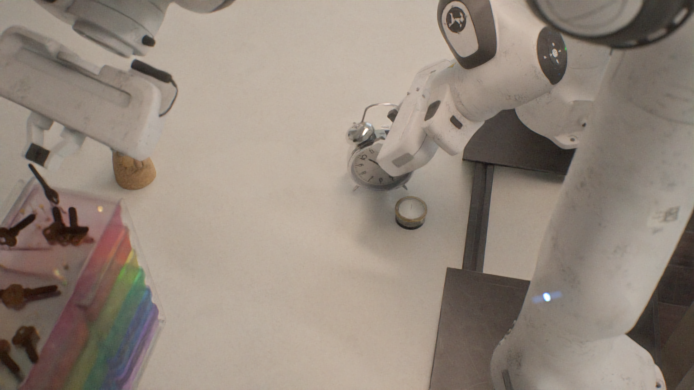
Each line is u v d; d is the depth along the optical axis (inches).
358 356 42.61
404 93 55.92
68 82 30.43
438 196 49.85
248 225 48.28
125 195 49.76
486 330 42.05
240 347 42.92
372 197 49.76
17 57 31.11
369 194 49.92
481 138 51.15
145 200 49.51
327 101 55.35
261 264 46.43
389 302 44.80
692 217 86.66
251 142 52.77
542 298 27.90
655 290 45.56
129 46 30.84
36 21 60.90
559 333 33.38
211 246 47.25
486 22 37.48
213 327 43.70
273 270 46.17
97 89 30.11
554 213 28.27
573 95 48.56
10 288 31.39
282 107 54.94
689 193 25.58
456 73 40.30
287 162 51.63
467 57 38.46
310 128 53.64
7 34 30.96
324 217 48.72
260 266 46.34
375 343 43.12
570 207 27.25
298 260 46.63
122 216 48.68
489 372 40.48
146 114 29.39
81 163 51.48
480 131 51.56
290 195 49.83
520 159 49.98
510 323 42.33
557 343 33.97
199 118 54.20
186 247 47.20
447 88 40.39
